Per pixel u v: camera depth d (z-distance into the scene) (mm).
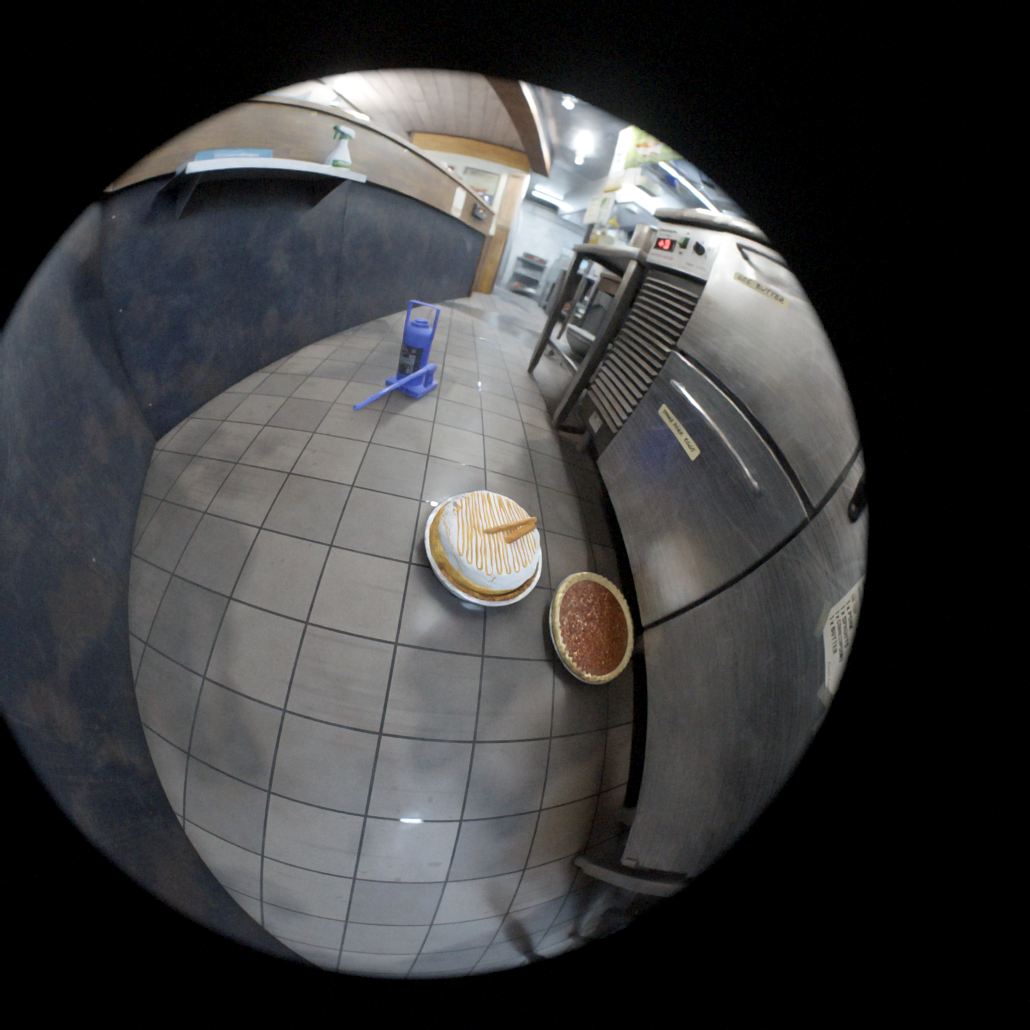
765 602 132
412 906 129
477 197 1055
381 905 126
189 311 431
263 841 180
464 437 748
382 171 470
